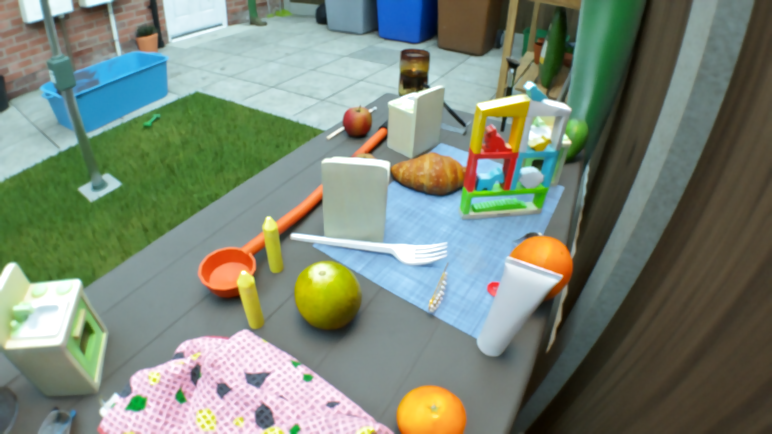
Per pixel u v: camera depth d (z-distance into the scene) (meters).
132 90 2.305
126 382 0.340
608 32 0.869
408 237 0.550
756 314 0.151
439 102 0.728
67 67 1.325
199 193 1.608
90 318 0.355
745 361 0.146
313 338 0.407
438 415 0.286
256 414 0.305
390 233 0.558
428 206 0.612
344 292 0.388
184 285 0.465
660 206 0.353
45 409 0.295
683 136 0.313
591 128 0.989
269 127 2.151
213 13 4.436
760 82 0.218
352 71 3.003
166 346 0.385
